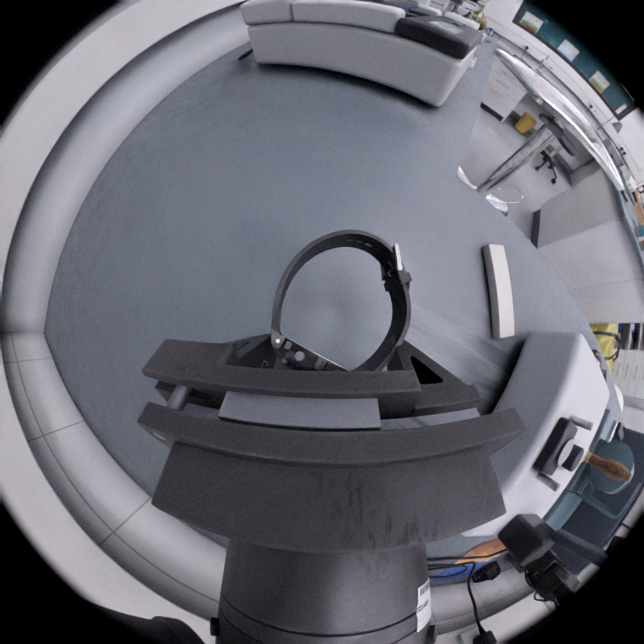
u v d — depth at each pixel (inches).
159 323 7.16
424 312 6.94
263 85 7.72
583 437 3.20
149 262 7.30
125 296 7.28
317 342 6.99
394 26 3.04
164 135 7.75
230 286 7.14
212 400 2.12
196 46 5.76
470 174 43.25
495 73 24.79
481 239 7.00
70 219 7.55
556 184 42.60
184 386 2.02
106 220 7.58
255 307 7.08
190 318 7.13
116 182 7.72
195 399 2.15
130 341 7.17
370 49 4.89
